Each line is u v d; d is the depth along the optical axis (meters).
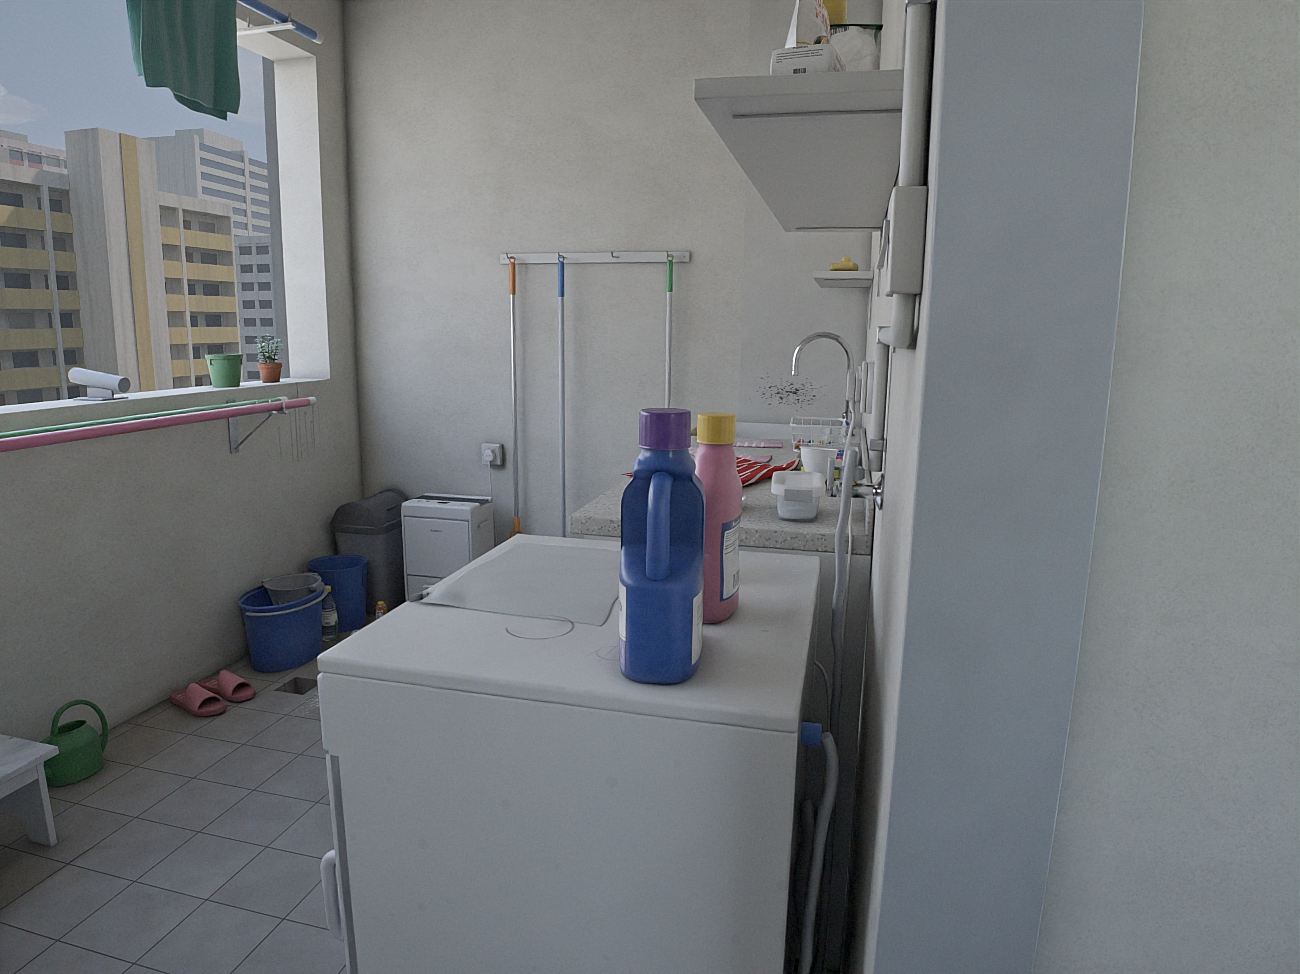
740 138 0.963
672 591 0.847
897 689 0.688
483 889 0.937
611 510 1.564
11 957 1.519
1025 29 0.525
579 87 3.171
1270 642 0.579
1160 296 0.557
